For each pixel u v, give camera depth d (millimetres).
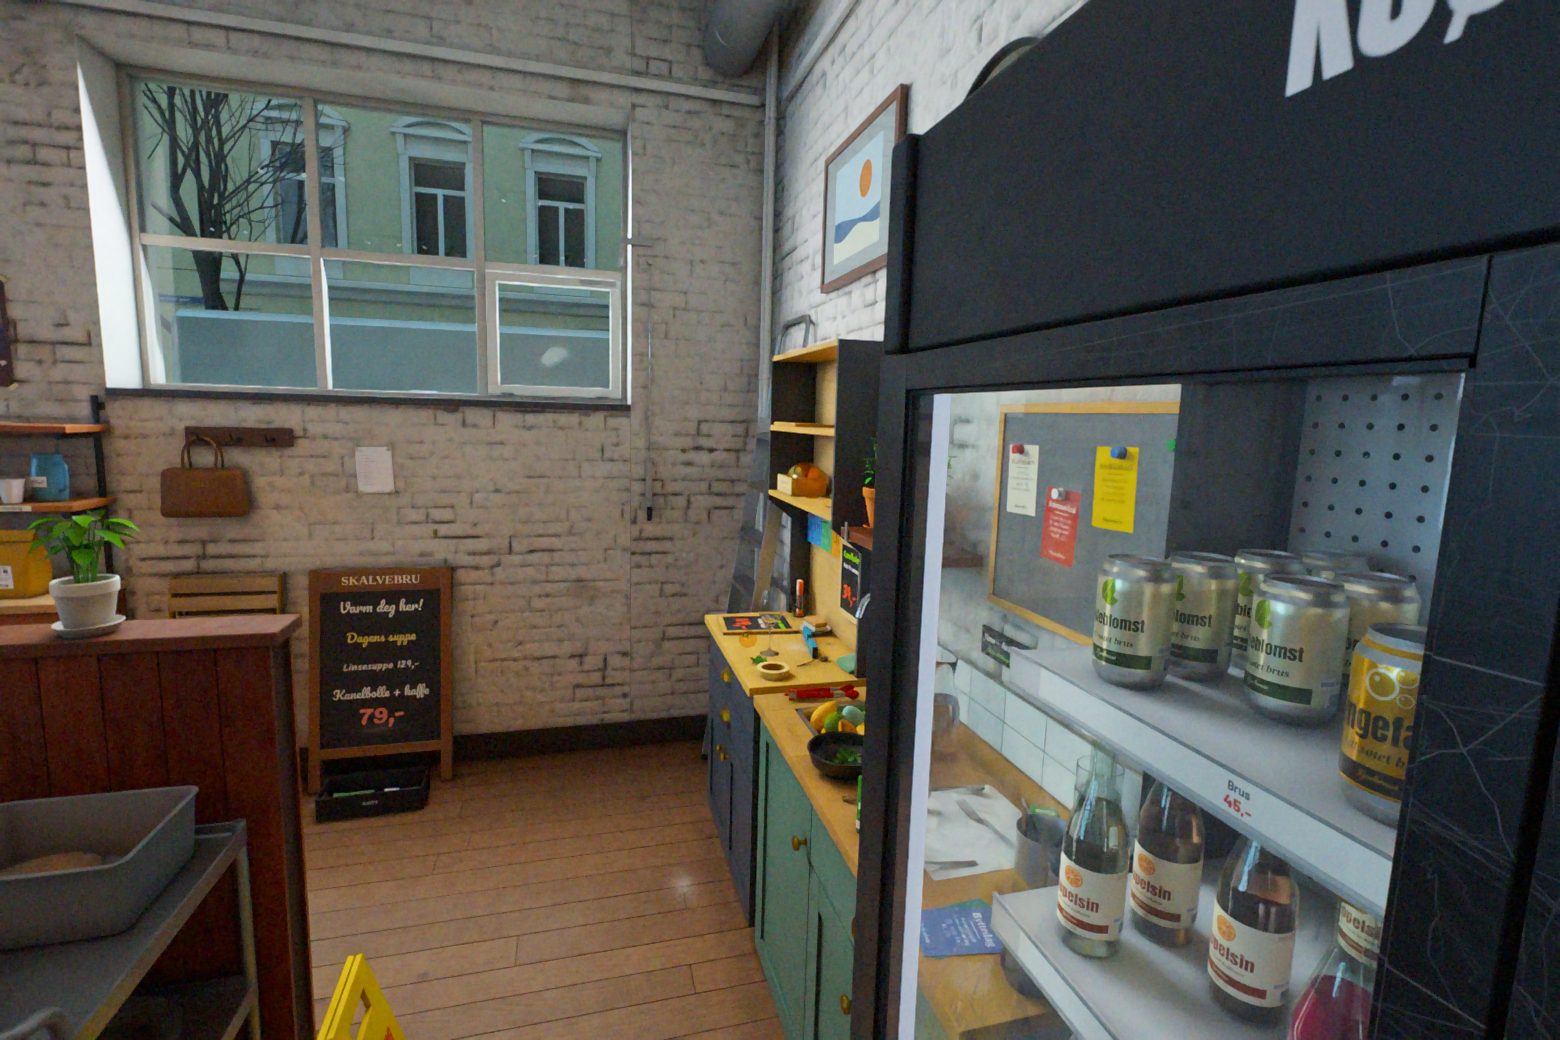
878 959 732
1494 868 235
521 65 3211
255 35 2959
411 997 2130
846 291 2685
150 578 3116
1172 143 380
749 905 2314
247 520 3186
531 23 3224
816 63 2987
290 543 3240
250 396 3104
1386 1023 267
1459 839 244
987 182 552
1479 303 238
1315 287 291
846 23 2650
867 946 754
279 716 1555
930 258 642
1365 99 287
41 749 1404
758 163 3569
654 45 3372
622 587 3673
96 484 3021
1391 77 278
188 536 3132
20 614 2676
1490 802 236
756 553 3759
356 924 2421
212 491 3030
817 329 3014
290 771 1612
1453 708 245
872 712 752
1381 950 272
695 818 3116
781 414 2930
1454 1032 246
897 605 684
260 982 1569
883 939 724
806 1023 1726
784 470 2964
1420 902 256
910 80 2148
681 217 3508
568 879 2686
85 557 1377
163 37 2883
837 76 2766
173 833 1331
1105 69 428
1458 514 244
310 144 3284
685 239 3523
